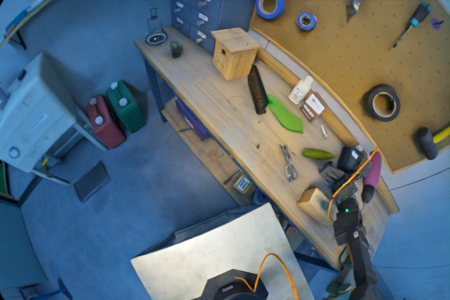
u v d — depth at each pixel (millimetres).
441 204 285
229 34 533
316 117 627
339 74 489
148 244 1054
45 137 573
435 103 225
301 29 482
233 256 437
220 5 453
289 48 579
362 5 259
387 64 321
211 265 415
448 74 135
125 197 1145
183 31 708
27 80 310
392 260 663
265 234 478
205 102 590
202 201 1265
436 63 162
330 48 451
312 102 590
